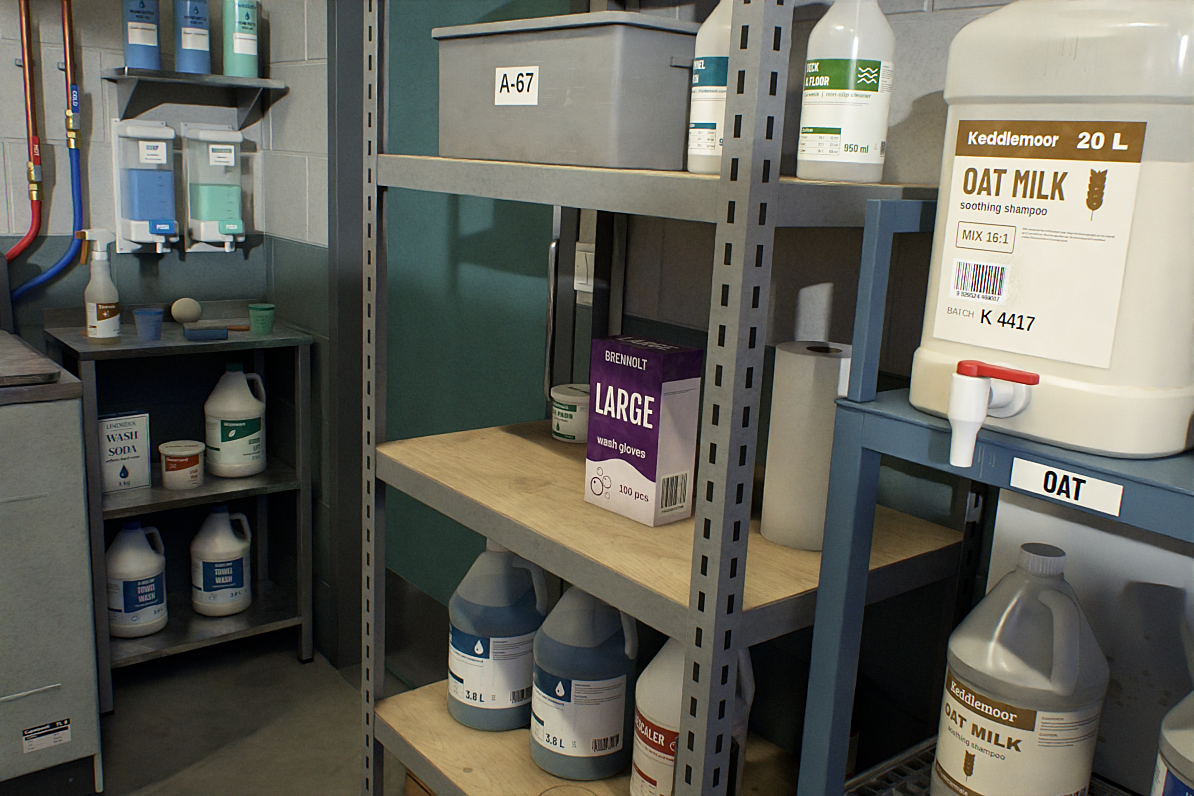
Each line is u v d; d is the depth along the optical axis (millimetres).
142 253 2790
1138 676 1152
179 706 2666
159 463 2884
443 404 2524
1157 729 1142
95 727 2206
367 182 1512
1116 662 1169
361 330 2728
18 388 1985
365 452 1600
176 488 2676
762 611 1096
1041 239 879
